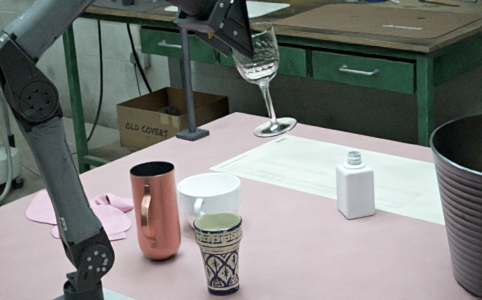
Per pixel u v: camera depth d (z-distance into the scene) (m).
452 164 1.474
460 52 3.411
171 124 4.422
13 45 1.352
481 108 3.980
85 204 1.479
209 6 1.486
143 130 4.559
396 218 1.877
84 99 5.785
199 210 1.820
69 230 1.474
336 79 3.445
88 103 5.769
